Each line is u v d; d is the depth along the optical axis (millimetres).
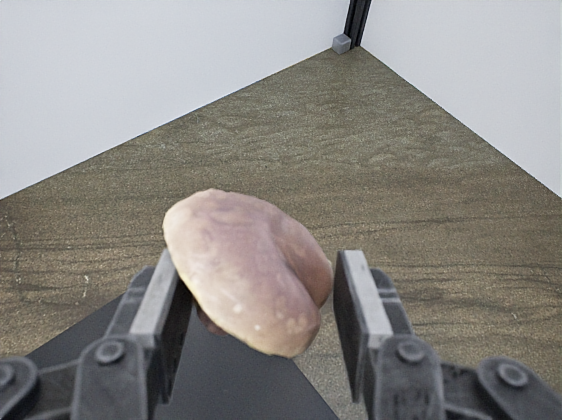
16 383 77
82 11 341
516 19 412
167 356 98
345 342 113
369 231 425
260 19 469
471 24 451
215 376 336
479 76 474
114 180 438
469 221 441
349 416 329
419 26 504
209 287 100
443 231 432
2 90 344
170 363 101
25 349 340
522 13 405
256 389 333
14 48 327
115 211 417
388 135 502
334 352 356
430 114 528
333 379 344
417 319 377
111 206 420
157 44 407
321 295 128
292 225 133
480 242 427
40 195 421
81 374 79
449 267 409
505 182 474
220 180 447
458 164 484
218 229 108
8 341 342
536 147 461
